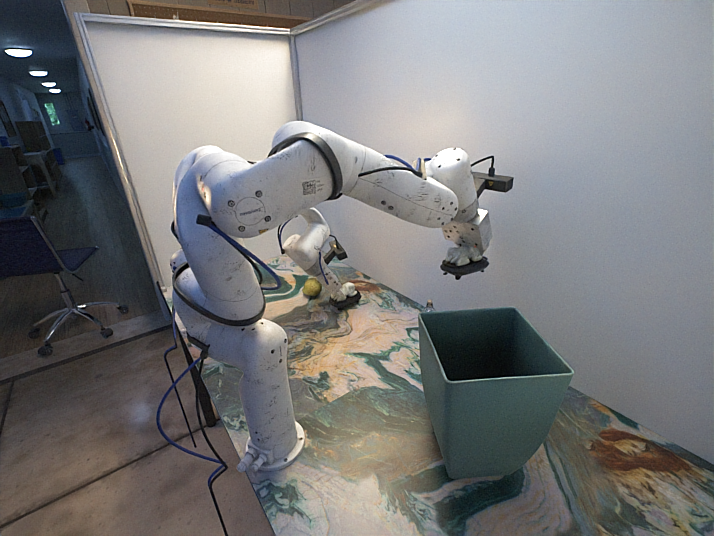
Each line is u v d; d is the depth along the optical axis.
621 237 0.696
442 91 0.937
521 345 0.677
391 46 1.036
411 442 0.752
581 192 0.732
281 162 0.416
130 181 1.272
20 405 1.966
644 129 0.621
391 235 1.287
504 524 0.599
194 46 1.267
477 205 0.721
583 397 0.843
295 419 0.821
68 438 1.747
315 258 1.151
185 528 1.343
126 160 1.242
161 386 2.053
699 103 0.557
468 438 0.583
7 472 1.592
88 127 14.170
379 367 0.971
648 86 0.601
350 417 0.820
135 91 1.210
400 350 1.034
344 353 1.033
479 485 0.662
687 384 0.676
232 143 1.447
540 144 0.772
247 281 0.541
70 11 1.878
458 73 0.884
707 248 0.598
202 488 1.484
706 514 0.599
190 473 1.548
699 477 0.657
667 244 0.640
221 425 1.778
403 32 0.987
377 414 0.824
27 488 1.518
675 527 0.583
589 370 0.825
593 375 0.821
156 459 1.618
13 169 4.896
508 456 0.622
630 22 0.597
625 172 0.661
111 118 1.181
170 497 1.455
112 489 1.497
